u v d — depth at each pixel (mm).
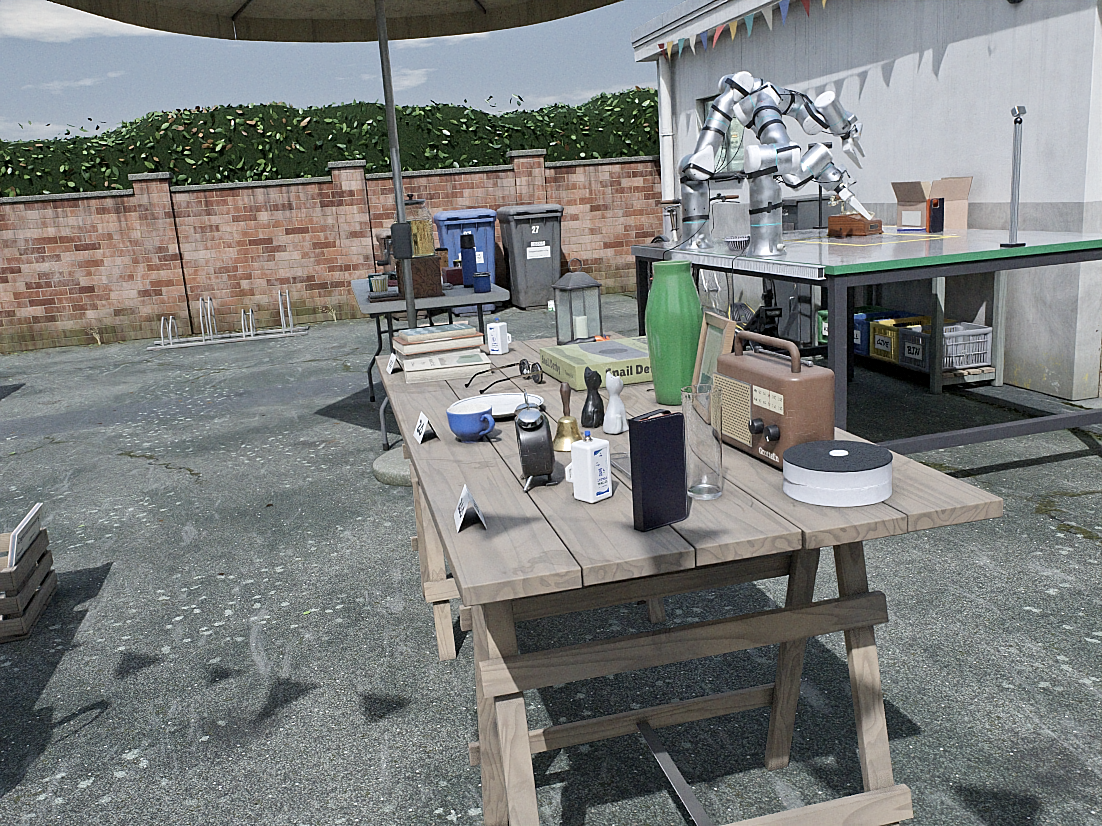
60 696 2440
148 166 9631
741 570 1698
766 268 3509
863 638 1537
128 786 2033
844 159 6342
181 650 2650
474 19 4915
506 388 2228
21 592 2782
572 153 10637
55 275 9186
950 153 5282
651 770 1960
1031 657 2296
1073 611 2509
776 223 3744
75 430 5547
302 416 5492
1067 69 4404
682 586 1680
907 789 1525
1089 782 1826
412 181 9796
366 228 9747
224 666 2539
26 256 9091
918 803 1801
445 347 2615
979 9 4922
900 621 2522
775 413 1445
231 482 4257
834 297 3166
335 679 2427
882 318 5821
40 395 6767
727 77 4192
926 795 1822
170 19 4211
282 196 9526
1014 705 2100
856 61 6067
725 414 1603
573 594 1627
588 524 1295
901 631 2467
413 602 2857
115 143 9564
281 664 2527
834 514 1267
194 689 2427
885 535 1243
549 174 10117
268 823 1877
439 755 2065
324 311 9861
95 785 2045
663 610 2618
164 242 9319
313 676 2451
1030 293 4810
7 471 4726
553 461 1439
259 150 9824
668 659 1446
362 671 2459
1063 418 3535
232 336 9156
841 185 4143
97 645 2718
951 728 2031
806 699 2182
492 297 4429
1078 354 4571
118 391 6706
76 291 9260
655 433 1232
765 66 7264
